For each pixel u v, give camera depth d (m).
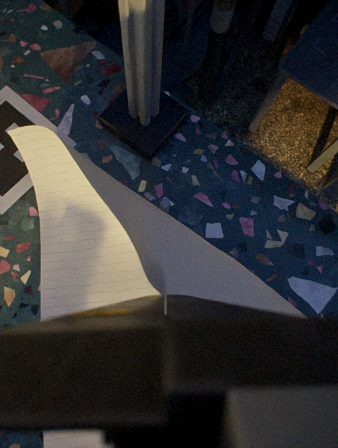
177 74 1.026
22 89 0.294
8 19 0.311
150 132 0.279
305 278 0.271
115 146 0.287
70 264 0.258
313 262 0.274
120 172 0.281
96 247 0.258
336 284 0.271
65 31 0.312
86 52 0.308
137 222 0.157
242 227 0.277
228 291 0.179
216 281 0.179
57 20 0.314
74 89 0.298
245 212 0.281
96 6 1.136
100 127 0.290
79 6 1.071
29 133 0.238
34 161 0.256
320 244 0.279
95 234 0.259
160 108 0.286
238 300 0.179
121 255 0.252
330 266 0.275
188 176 0.285
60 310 0.249
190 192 0.282
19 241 0.261
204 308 0.057
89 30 1.004
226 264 0.194
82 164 0.160
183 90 0.972
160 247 0.164
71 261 0.258
